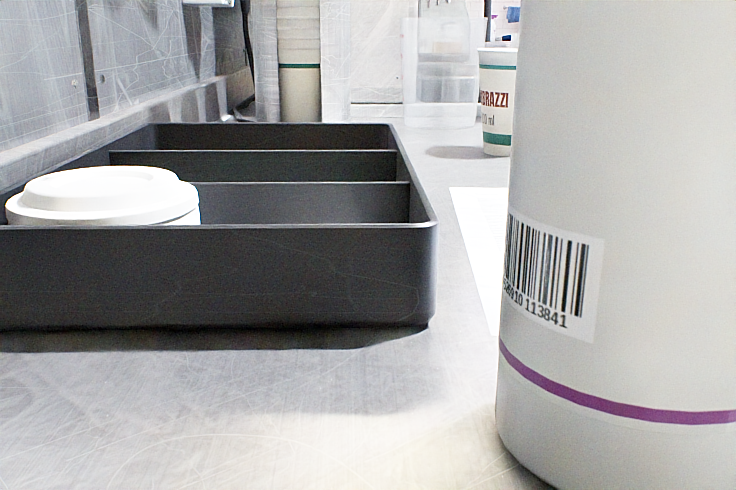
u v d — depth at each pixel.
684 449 0.178
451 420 0.236
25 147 0.416
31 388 0.256
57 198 0.306
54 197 0.306
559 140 0.173
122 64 0.615
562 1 0.165
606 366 0.177
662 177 0.159
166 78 0.764
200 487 0.201
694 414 0.174
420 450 0.219
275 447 0.221
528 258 0.190
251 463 0.212
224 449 0.219
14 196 0.336
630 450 0.181
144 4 0.683
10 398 0.249
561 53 0.168
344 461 0.214
